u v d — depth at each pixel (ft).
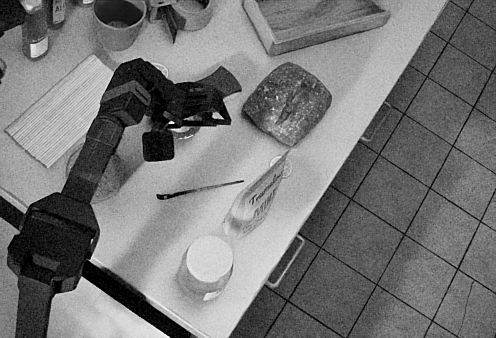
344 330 7.309
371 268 7.739
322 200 7.997
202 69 5.264
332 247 7.744
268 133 5.098
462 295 7.858
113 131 3.586
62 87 4.846
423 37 5.995
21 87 4.800
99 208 4.532
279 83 5.053
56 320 4.301
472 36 9.860
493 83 9.533
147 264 4.437
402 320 7.529
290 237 4.788
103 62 5.071
